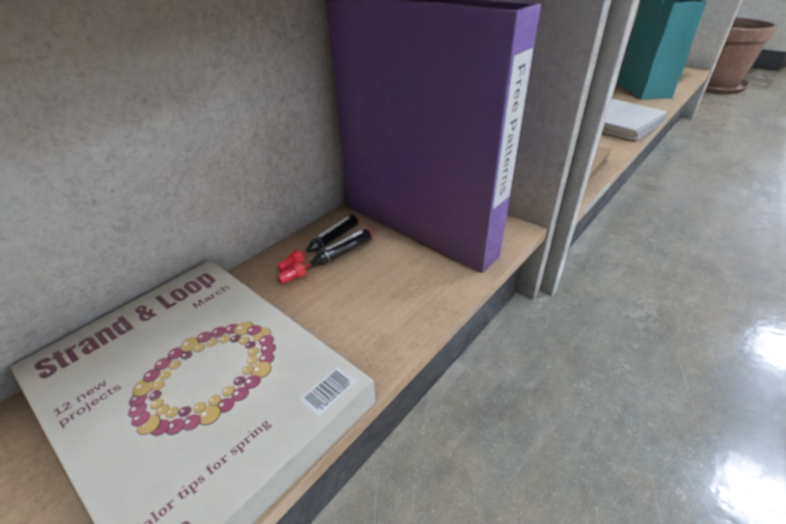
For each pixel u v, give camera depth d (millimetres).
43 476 356
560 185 570
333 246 566
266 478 316
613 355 609
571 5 460
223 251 546
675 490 465
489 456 500
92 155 394
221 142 486
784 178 991
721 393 556
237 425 350
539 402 554
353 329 474
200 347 416
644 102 1011
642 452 499
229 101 475
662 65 980
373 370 430
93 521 296
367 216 652
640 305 685
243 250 570
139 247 460
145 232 459
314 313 496
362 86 528
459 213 519
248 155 520
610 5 461
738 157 1081
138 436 345
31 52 335
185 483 314
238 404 365
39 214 380
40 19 332
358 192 638
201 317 448
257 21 464
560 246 649
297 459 335
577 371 590
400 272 549
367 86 522
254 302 464
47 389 383
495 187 468
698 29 1172
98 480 318
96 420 357
